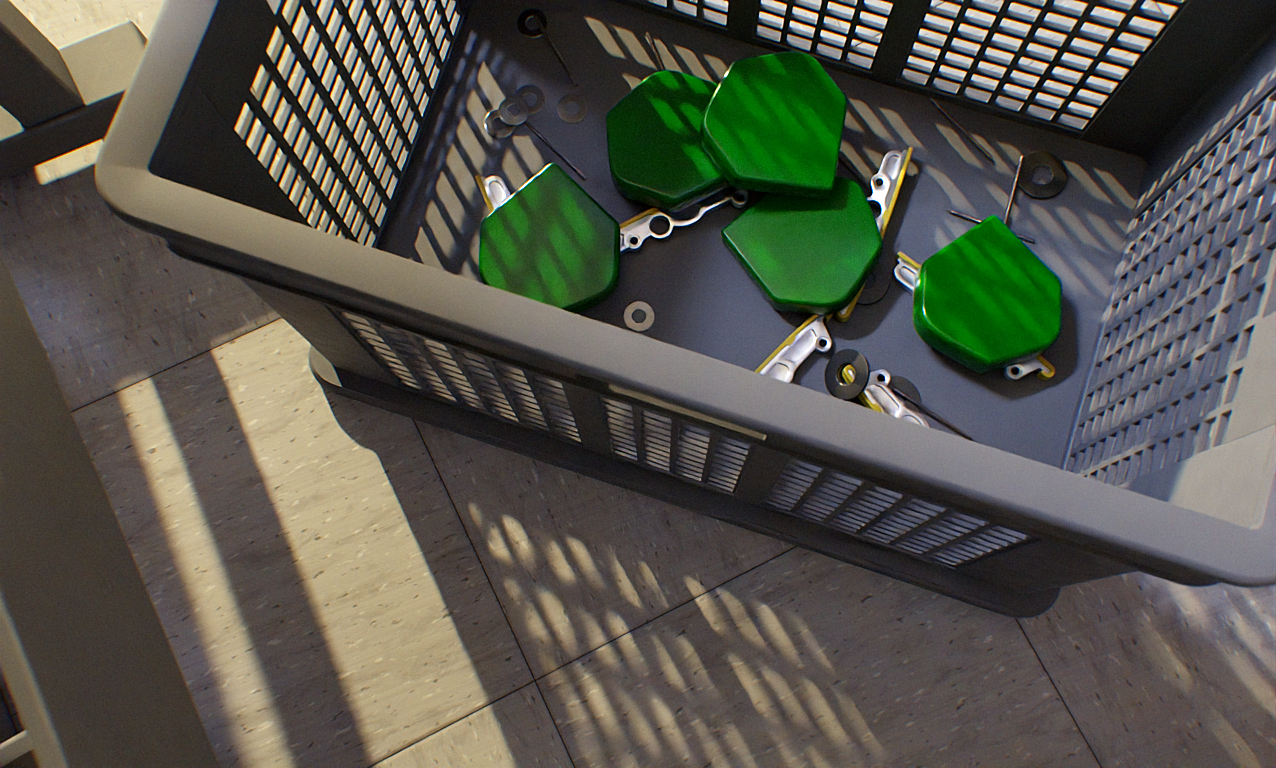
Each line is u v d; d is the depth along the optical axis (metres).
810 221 0.846
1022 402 0.849
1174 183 0.807
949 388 0.851
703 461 0.759
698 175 0.850
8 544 0.418
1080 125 0.877
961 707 0.826
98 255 0.892
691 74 0.899
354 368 0.836
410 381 0.825
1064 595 0.840
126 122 0.554
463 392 0.805
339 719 0.826
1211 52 0.751
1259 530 0.515
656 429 0.708
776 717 0.825
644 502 0.854
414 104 0.858
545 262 0.838
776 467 0.683
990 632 0.835
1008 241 0.846
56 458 0.490
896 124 0.891
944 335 0.820
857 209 0.844
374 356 0.776
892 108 0.893
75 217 0.898
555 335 0.534
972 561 0.776
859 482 0.666
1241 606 0.838
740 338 0.859
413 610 0.840
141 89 0.557
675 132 0.861
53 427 0.503
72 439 0.516
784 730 0.823
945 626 0.836
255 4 0.598
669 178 0.851
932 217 0.876
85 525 0.486
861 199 0.845
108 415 0.869
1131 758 0.819
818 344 0.850
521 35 0.906
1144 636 0.835
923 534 0.749
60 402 0.523
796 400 0.527
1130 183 0.880
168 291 0.887
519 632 0.837
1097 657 0.832
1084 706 0.826
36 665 0.397
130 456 0.863
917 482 0.525
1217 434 0.598
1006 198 0.879
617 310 0.864
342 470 0.860
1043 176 0.882
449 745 0.822
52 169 0.905
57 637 0.419
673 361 0.531
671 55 0.902
